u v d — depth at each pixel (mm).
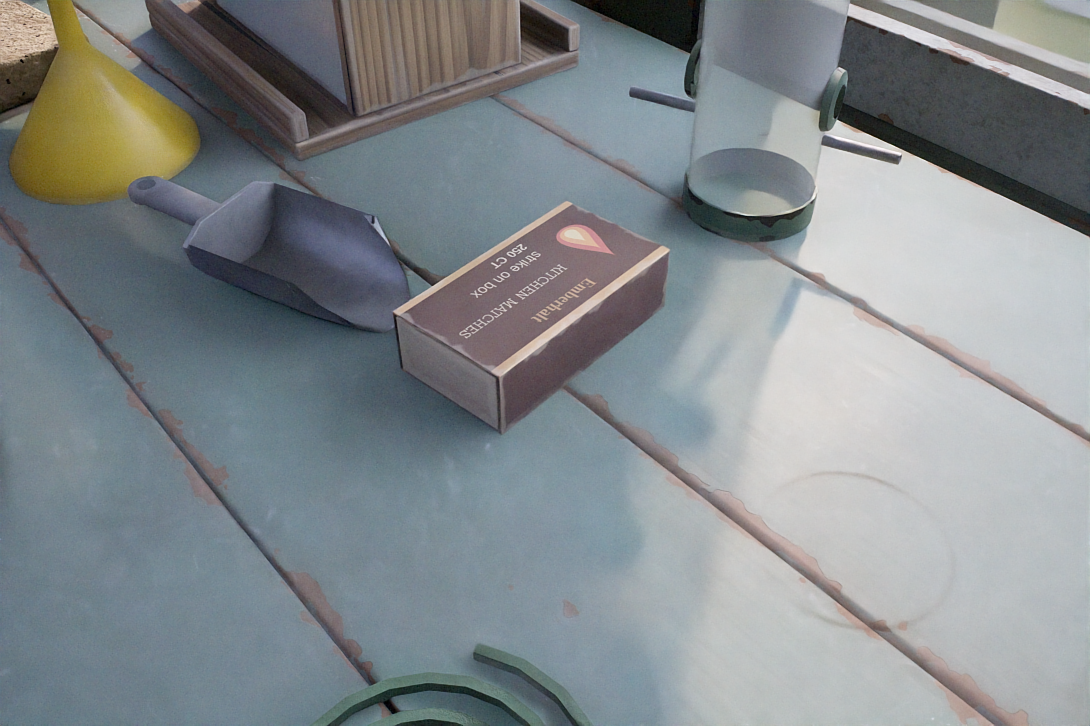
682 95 648
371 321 475
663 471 406
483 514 390
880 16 646
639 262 455
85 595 361
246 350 463
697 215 534
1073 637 346
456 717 321
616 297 443
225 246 496
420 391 442
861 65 657
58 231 537
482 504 394
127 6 767
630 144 601
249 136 612
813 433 421
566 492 398
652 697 331
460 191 563
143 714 326
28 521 387
